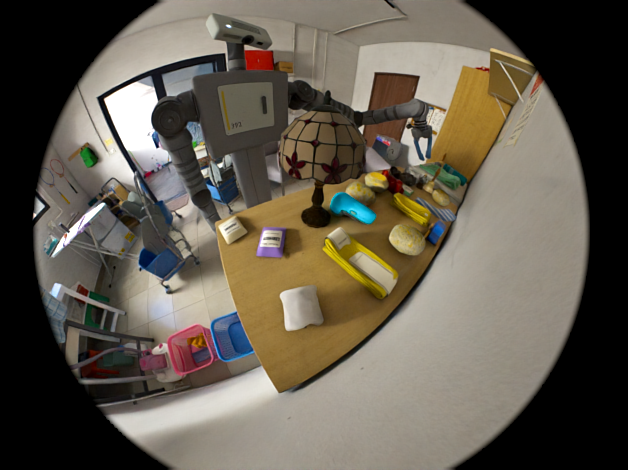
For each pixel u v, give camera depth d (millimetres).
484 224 171
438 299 160
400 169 817
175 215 1478
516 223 72
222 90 230
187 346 642
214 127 293
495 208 151
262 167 541
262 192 620
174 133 235
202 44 547
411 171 708
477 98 405
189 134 286
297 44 1081
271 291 290
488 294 69
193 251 1246
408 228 347
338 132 192
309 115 198
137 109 1393
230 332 816
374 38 940
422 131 415
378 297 281
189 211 1658
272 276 313
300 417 83
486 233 145
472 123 574
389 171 695
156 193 2034
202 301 936
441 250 376
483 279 91
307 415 84
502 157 216
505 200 121
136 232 1313
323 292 295
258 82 269
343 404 83
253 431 65
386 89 1642
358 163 231
